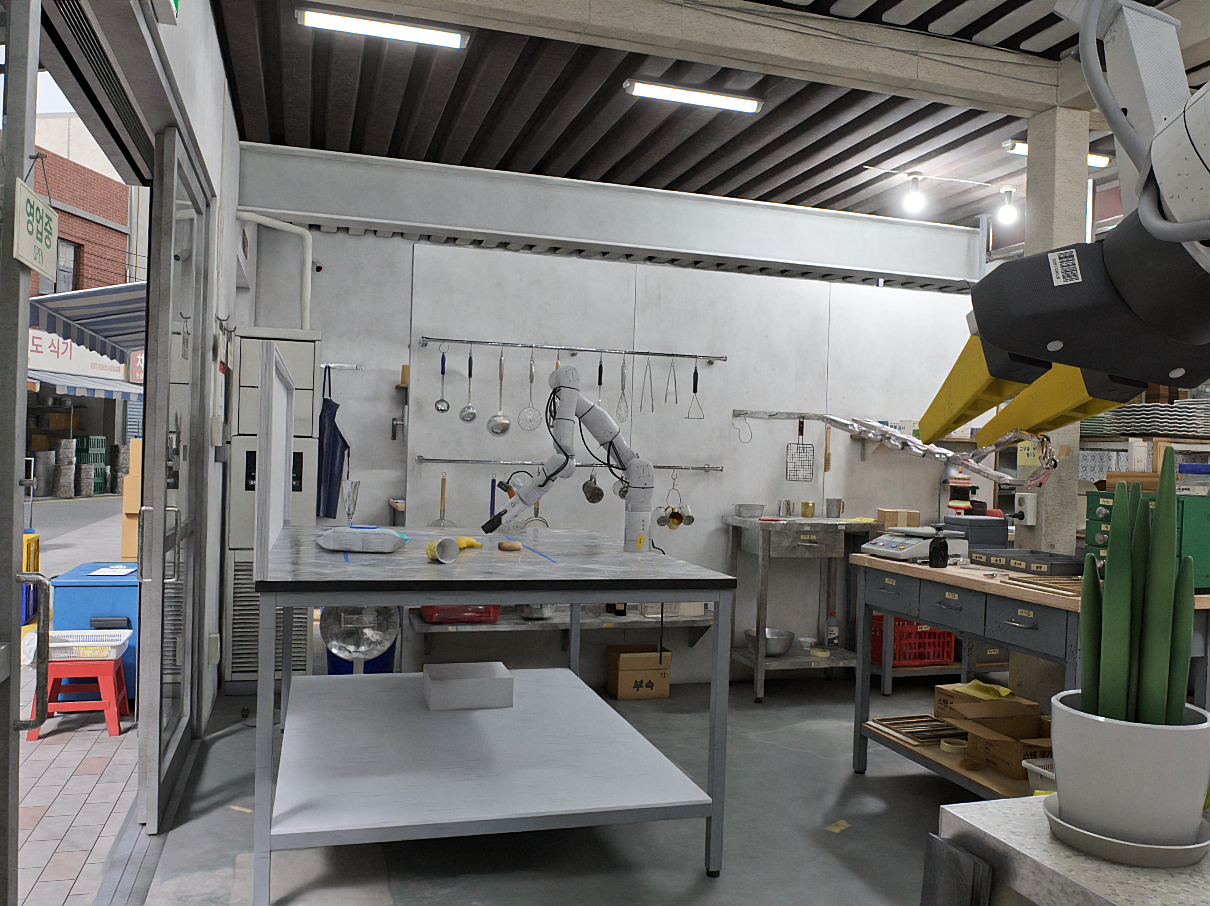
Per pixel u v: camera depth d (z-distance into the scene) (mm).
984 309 367
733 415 5170
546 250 7463
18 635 1422
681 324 5075
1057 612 2757
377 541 3082
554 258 4866
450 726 3395
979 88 3502
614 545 3626
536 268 4839
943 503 5576
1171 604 724
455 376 4730
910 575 3387
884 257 6132
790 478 5281
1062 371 420
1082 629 779
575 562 3024
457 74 3956
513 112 4382
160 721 2923
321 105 4501
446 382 4718
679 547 5096
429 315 4687
